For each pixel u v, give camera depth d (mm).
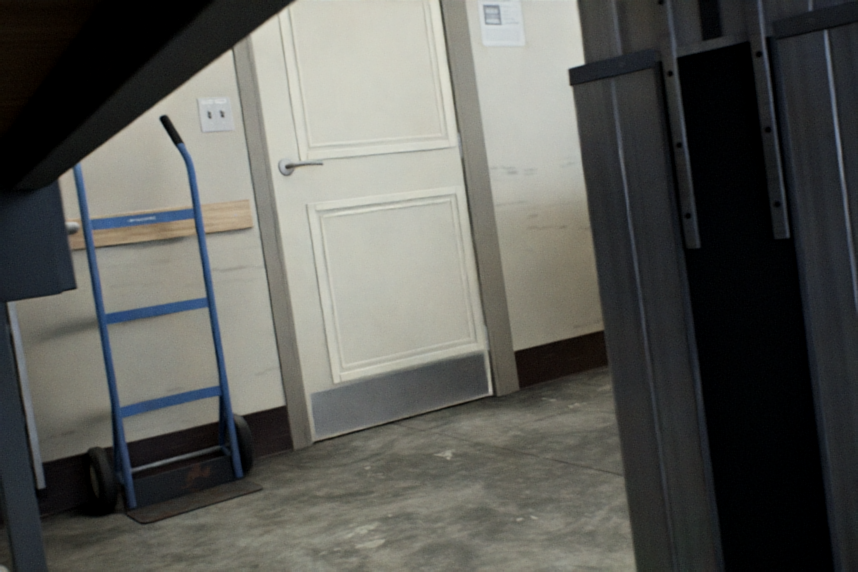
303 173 3345
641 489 838
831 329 735
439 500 2425
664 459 824
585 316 3997
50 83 539
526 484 2457
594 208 830
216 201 3170
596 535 2001
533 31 3895
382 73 3524
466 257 3684
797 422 758
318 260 3354
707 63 762
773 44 732
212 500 2734
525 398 3617
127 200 3018
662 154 791
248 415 3202
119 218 2771
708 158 770
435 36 3638
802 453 758
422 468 2777
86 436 2932
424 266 3596
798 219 737
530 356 3833
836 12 705
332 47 3419
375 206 3493
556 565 1864
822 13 710
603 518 2103
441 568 1939
